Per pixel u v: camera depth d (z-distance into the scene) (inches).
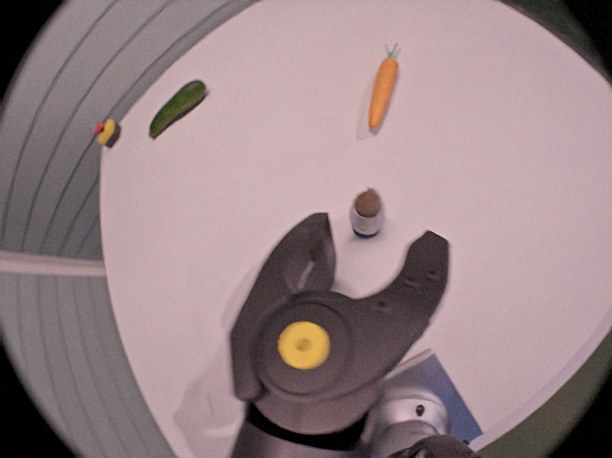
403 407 6.06
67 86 12.72
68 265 31.81
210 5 16.37
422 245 3.92
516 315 6.33
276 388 2.24
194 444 8.78
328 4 13.84
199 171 12.73
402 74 10.17
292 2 15.53
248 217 10.84
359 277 8.69
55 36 7.84
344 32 12.24
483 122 8.36
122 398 26.35
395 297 2.97
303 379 2.29
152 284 12.10
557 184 6.61
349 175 9.78
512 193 7.39
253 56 14.28
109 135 17.82
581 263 5.52
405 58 10.37
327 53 12.07
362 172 9.63
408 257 3.64
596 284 4.93
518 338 6.04
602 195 5.43
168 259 12.02
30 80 8.60
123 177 16.35
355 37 11.83
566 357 4.80
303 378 2.31
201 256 11.23
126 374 31.02
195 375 9.82
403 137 9.41
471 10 9.84
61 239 26.57
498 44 8.74
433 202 8.44
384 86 9.07
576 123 6.43
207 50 17.27
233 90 13.76
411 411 5.84
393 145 9.47
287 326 2.97
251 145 11.87
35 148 13.87
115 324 36.54
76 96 14.42
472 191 8.01
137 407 27.69
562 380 4.60
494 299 6.83
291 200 10.34
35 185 16.65
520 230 6.99
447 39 9.87
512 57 8.31
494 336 6.46
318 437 2.44
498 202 7.54
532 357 5.55
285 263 4.05
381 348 2.41
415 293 2.95
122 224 14.71
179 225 12.27
